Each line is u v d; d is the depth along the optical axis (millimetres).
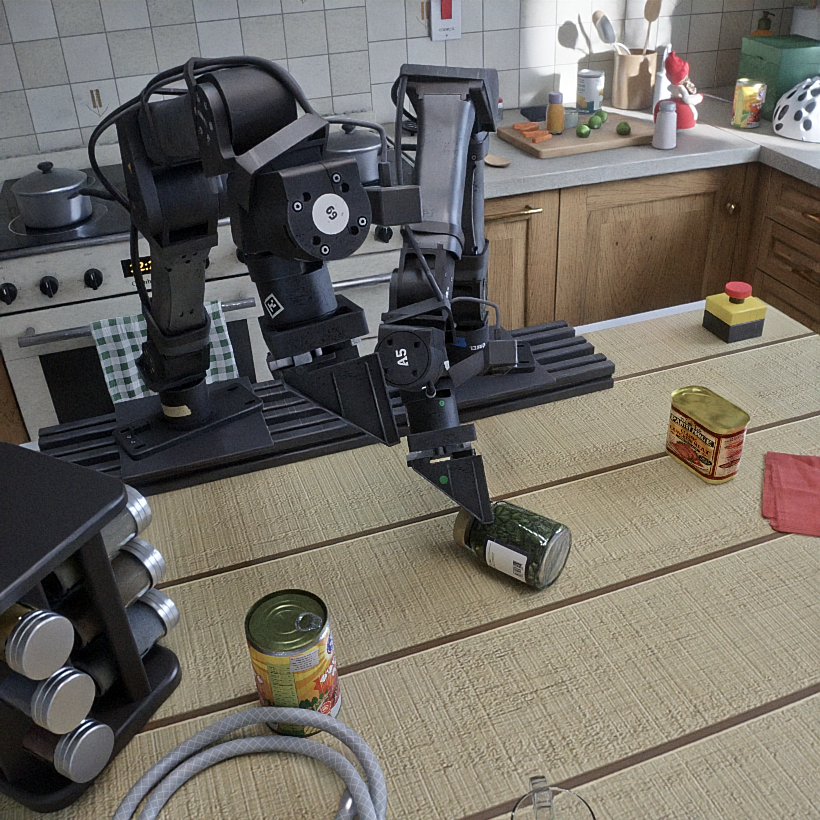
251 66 594
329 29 2225
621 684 792
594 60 2484
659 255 2202
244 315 1910
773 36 2329
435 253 909
